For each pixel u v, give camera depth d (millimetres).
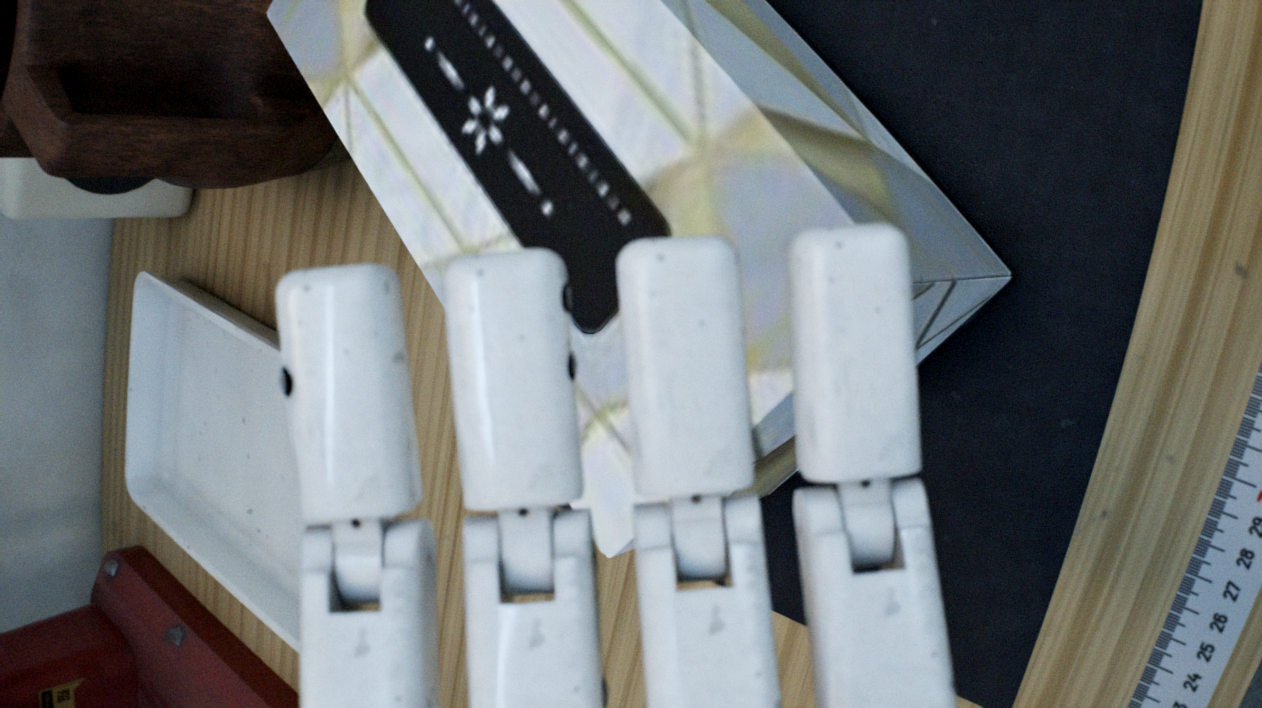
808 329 112
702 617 109
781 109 234
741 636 109
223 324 484
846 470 113
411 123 292
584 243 255
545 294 111
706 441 112
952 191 288
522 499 112
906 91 294
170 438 585
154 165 324
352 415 111
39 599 660
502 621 110
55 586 668
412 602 112
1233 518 246
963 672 299
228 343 533
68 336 626
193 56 348
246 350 521
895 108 296
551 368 112
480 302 110
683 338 111
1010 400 284
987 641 293
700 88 230
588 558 114
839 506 116
